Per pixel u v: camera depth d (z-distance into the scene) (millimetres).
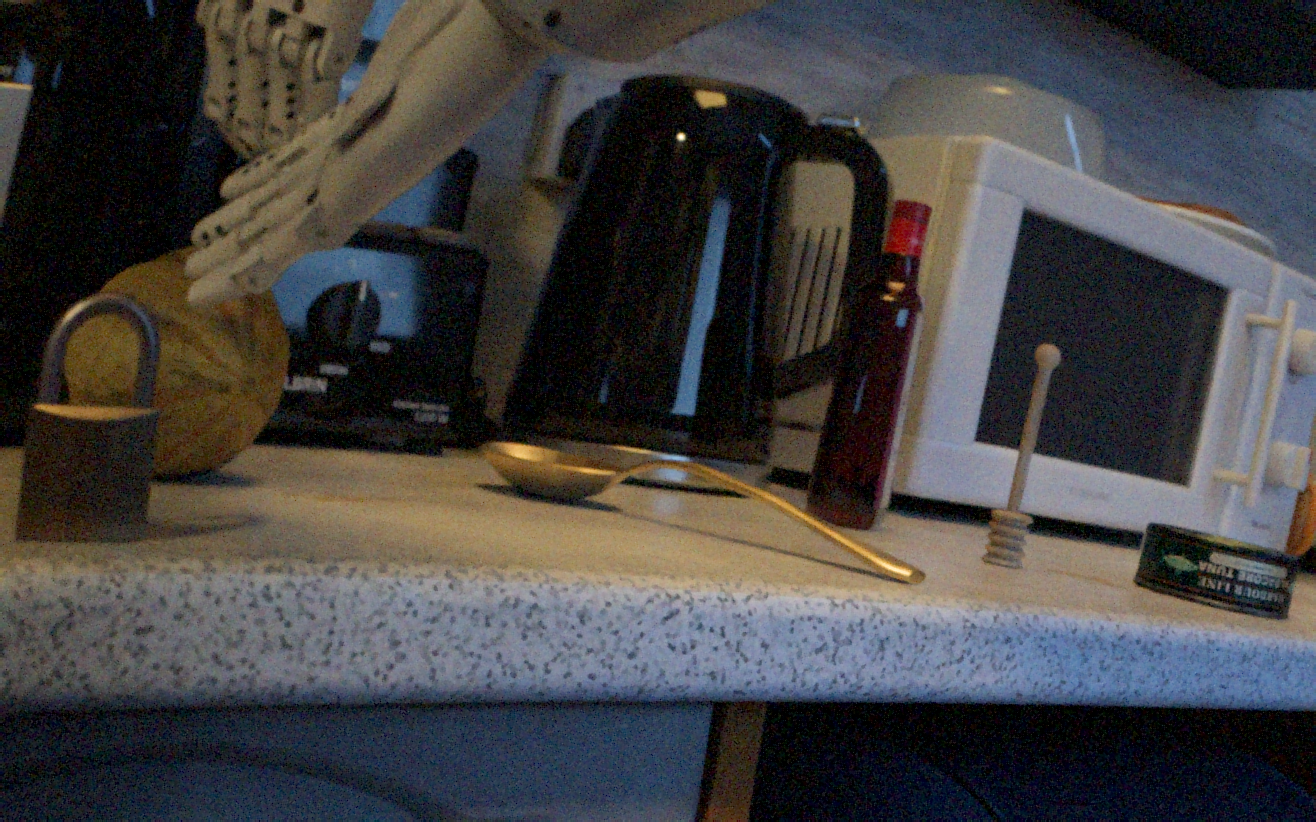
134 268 410
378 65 326
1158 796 812
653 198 701
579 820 452
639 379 718
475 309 706
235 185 395
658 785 470
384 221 670
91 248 489
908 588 498
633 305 710
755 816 751
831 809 721
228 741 354
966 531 859
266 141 409
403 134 318
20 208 445
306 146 383
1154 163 1327
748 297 741
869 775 726
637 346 714
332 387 658
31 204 449
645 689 414
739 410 756
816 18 1003
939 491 883
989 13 1117
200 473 457
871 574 519
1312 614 808
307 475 534
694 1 294
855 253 752
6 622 267
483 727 415
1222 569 687
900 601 478
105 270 503
